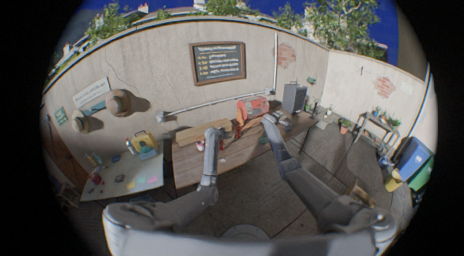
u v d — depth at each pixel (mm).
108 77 580
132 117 903
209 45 982
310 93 2367
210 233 838
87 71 379
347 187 1050
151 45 708
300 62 1731
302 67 1818
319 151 1795
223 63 1154
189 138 1056
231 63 1197
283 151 537
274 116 753
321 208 181
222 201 1207
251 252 57
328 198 189
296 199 1135
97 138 682
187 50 915
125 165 772
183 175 777
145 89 875
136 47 633
